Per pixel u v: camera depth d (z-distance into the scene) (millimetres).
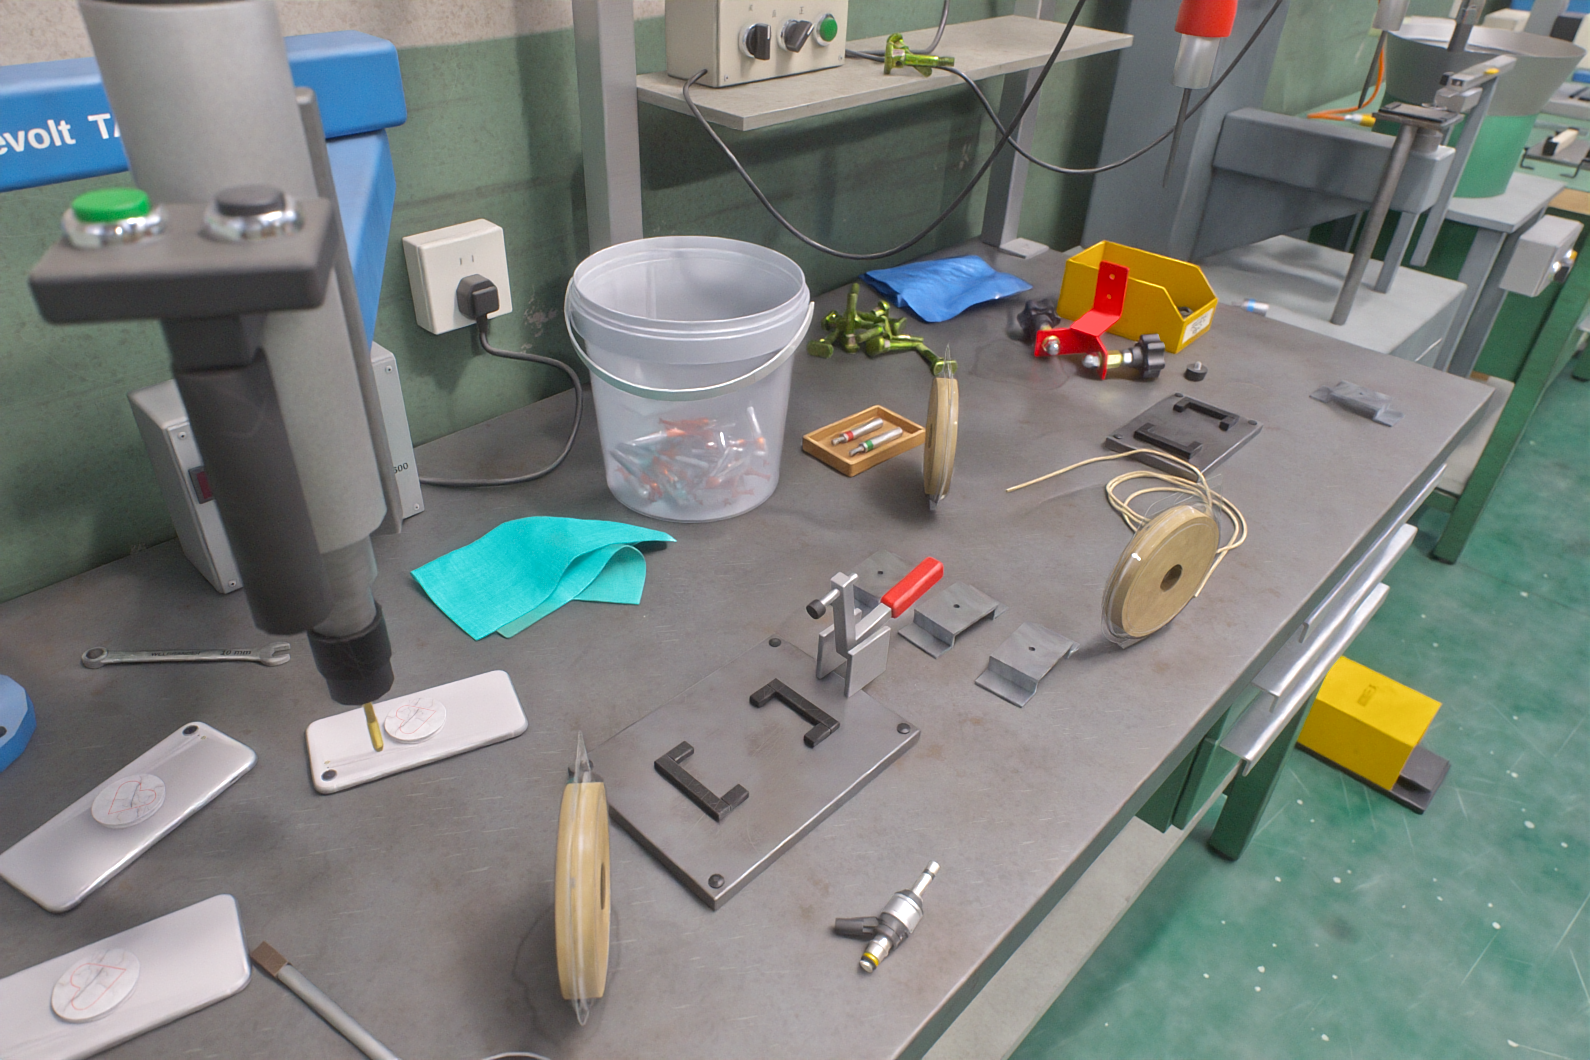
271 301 324
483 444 1028
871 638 729
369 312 543
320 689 741
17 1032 524
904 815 668
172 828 634
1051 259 1522
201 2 335
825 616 830
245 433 352
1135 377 1209
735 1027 548
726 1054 536
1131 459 1053
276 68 361
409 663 767
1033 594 863
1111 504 977
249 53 349
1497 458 2237
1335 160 1509
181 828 638
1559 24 2463
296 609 396
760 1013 555
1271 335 1324
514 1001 555
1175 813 1129
